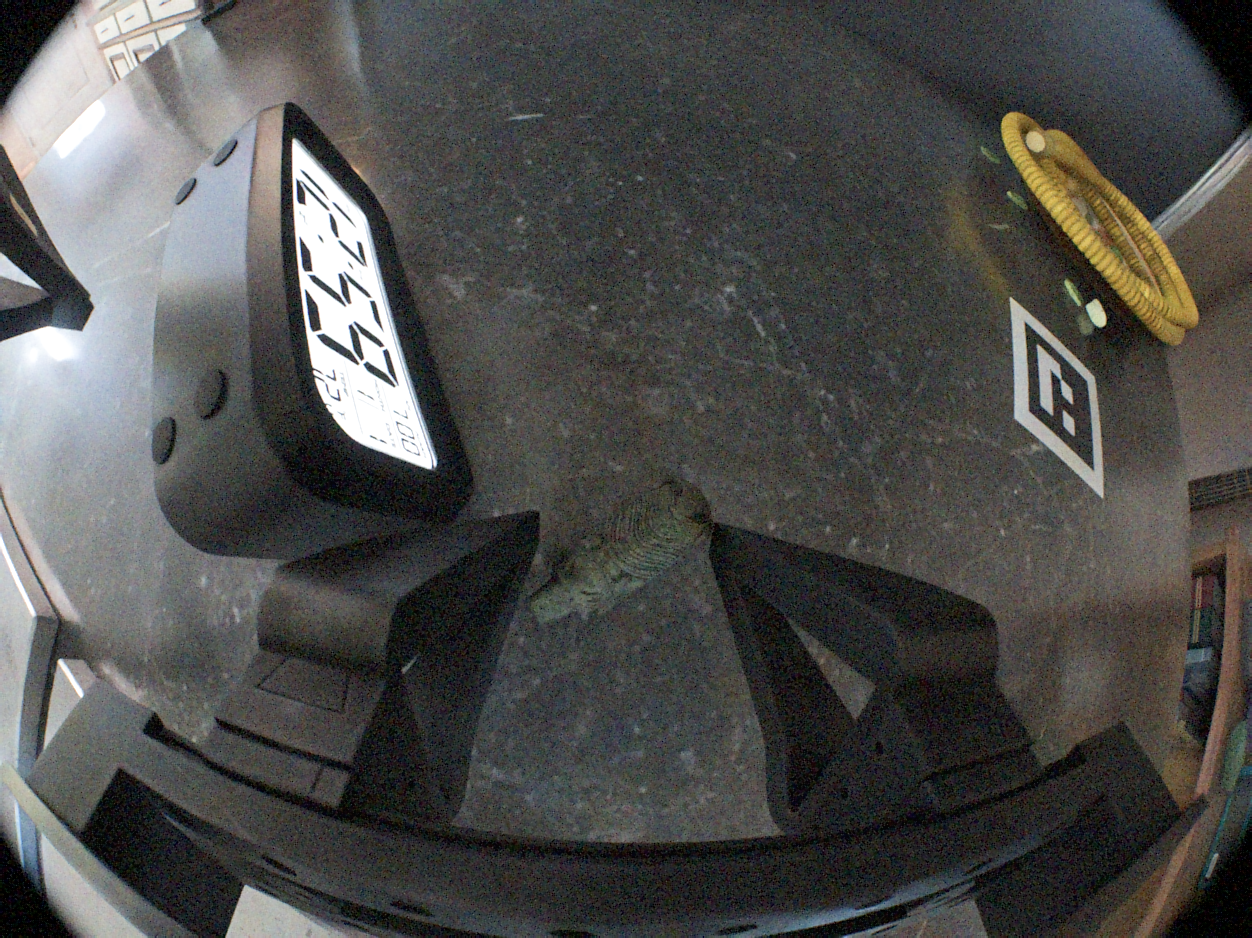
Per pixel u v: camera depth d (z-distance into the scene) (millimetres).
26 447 109
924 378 183
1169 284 233
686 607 141
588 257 175
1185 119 144
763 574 94
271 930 72
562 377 158
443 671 84
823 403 170
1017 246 243
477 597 80
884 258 203
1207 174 163
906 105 284
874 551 155
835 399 171
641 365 163
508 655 129
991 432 182
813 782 74
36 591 91
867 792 51
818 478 160
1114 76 184
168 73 210
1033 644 153
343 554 63
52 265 60
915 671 51
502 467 146
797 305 183
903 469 167
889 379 179
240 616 118
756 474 157
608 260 176
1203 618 303
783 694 85
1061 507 178
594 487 148
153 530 119
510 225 175
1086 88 224
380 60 212
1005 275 225
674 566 144
